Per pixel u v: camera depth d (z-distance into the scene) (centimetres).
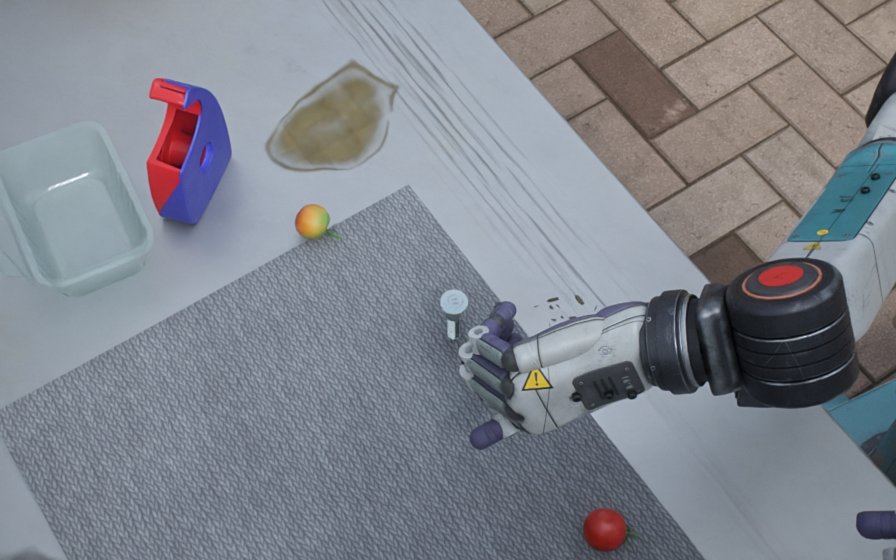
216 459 100.4
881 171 92.9
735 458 100.9
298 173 114.3
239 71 119.9
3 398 103.4
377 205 112.1
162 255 110.0
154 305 107.6
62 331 106.4
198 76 119.6
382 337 105.7
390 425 101.8
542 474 99.8
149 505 98.6
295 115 117.4
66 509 98.4
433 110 117.7
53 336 106.2
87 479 99.6
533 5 243.8
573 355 84.6
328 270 108.8
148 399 102.9
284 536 97.3
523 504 98.6
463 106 117.9
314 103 118.1
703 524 98.2
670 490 99.6
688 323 82.9
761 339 80.0
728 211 220.9
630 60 237.2
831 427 102.2
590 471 99.9
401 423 101.9
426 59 120.7
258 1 124.1
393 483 99.4
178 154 108.4
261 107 117.9
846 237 85.3
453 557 96.5
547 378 85.0
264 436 101.3
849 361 81.0
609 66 236.5
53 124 116.8
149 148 115.6
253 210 112.3
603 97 233.1
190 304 107.7
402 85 119.1
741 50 238.3
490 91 118.8
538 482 99.4
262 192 113.2
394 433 101.5
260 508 98.4
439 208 112.4
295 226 109.1
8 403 103.2
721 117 230.8
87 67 120.1
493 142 115.9
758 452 101.1
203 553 96.7
